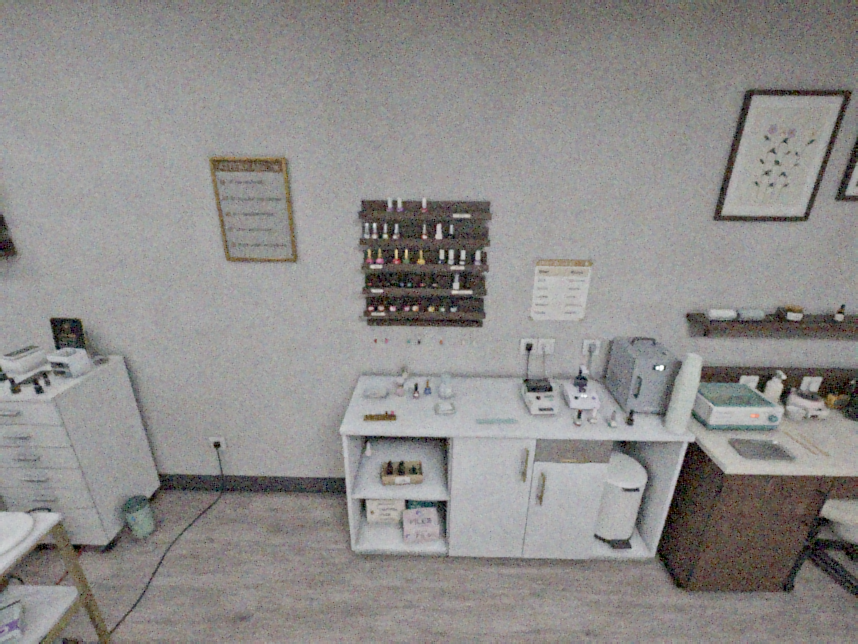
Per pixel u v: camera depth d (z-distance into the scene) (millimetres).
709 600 1770
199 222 1788
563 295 1878
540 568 1904
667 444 1754
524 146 1652
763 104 1571
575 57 1536
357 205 1749
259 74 1576
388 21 1505
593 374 2027
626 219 1750
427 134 1642
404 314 1822
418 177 1703
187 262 1855
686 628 1660
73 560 1258
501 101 1595
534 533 1811
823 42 1505
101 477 1889
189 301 1925
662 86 1566
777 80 1551
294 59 1555
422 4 1485
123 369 2013
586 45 1522
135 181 1730
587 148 1651
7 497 1828
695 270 1826
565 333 1949
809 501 1538
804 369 1970
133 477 2091
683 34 1503
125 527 2096
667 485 1749
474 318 1823
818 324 1765
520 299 1891
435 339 1973
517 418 1698
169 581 1825
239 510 2208
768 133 1607
